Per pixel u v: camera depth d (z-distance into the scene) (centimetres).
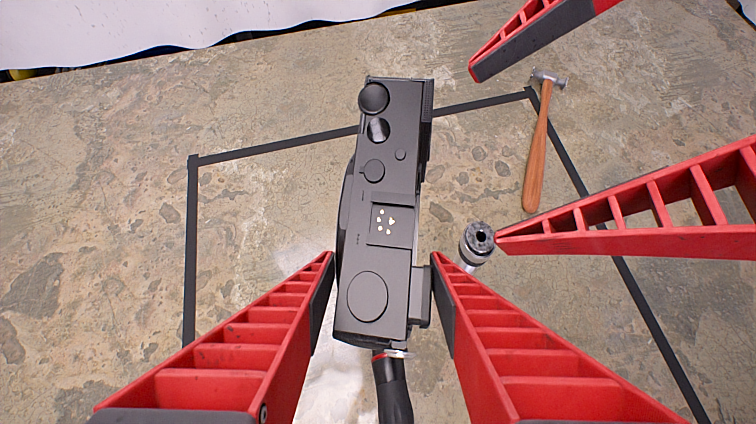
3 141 62.6
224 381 7.7
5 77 121.2
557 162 61.7
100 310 50.1
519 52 16.6
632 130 65.0
